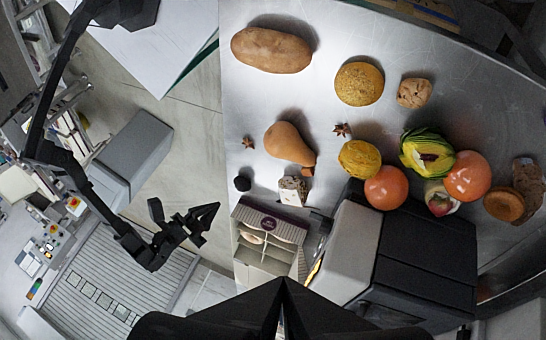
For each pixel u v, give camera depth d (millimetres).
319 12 356
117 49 692
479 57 302
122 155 1970
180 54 630
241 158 670
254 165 670
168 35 599
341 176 581
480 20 720
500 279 514
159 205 581
